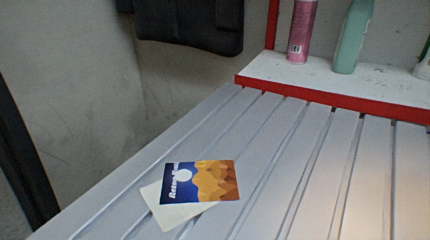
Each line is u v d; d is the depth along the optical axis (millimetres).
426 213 348
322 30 931
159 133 1582
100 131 1284
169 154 436
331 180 386
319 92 724
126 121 1422
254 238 309
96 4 1122
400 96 714
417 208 353
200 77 1279
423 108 649
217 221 326
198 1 959
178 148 456
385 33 868
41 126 1036
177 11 1008
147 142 1626
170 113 1470
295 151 436
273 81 765
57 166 1135
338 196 364
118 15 1228
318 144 472
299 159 420
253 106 552
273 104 560
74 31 1064
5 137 984
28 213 1226
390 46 879
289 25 966
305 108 572
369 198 362
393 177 398
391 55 889
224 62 1189
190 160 414
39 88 998
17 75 931
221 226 321
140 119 1518
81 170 1244
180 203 346
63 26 1024
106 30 1188
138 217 330
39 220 1190
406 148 449
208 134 470
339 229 326
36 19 944
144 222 337
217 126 490
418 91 737
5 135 977
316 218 333
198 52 1220
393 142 482
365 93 726
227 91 606
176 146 448
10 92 923
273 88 772
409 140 467
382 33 871
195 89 1324
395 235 321
